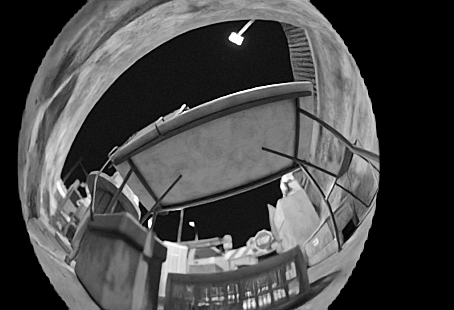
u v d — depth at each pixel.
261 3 0.230
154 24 0.364
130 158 0.691
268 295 0.213
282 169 0.710
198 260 3.958
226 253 2.215
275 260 0.205
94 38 0.114
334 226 0.223
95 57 0.309
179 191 0.829
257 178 0.754
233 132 0.593
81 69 0.254
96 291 0.082
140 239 0.253
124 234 0.213
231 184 0.784
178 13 0.328
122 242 0.203
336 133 0.207
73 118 0.661
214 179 0.762
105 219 0.250
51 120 0.206
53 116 0.215
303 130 0.540
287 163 0.682
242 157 0.671
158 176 0.762
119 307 0.089
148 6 0.145
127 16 0.136
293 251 0.191
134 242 0.232
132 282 0.168
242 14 0.454
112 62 0.526
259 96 0.481
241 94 0.487
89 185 0.833
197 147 0.646
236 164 0.698
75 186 1.257
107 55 0.394
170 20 0.393
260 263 0.221
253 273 0.209
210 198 0.819
